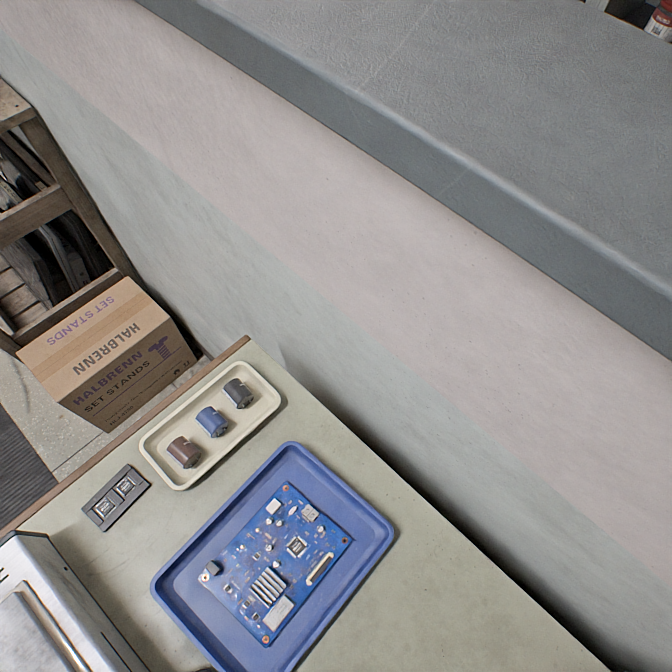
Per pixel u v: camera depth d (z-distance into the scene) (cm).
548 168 17.8
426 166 19.5
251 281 55.1
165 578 44.0
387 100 19.3
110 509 46.8
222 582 44.1
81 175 89.6
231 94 30.4
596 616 46.8
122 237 103.9
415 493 49.4
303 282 43.5
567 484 32.9
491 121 19.0
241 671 41.0
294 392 54.3
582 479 31.0
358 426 64.4
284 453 50.1
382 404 50.7
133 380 118.8
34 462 122.0
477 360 30.6
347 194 28.6
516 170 17.6
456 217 23.1
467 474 46.2
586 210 16.8
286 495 48.1
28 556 39.2
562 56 21.5
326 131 25.9
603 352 21.9
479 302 26.3
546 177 17.5
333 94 20.6
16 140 126.5
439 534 47.5
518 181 17.3
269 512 47.3
